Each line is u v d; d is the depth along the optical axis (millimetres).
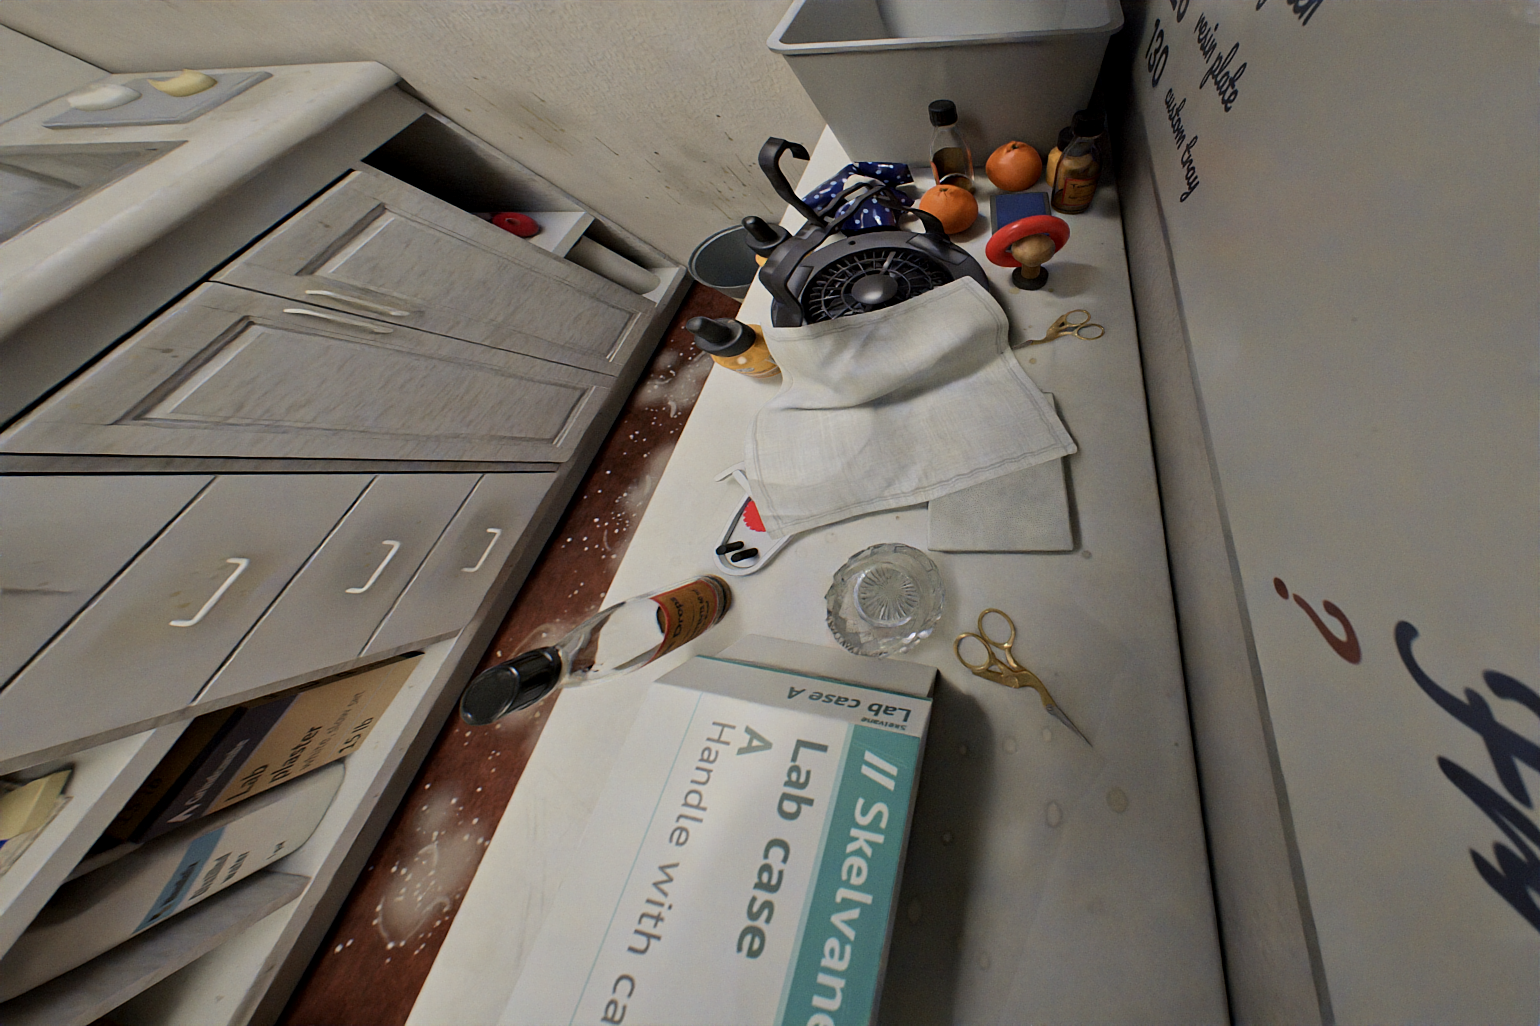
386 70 721
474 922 186
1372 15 102
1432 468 83
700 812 153
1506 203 72
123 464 540
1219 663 184
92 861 588
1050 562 244
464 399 859
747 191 1007
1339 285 109
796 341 241
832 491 249
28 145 631
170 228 545
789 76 697
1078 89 339
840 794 153
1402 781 86
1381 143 98
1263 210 144
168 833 640
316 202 672
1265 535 135
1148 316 305
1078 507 258
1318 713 109
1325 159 116
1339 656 103
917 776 163
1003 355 316
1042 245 294
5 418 475
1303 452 119
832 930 136
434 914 757
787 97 738
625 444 1216
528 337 970
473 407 874
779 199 1032
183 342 565
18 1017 524
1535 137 69
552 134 858
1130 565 240
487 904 189
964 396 286
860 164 371
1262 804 151
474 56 693
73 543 504
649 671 230
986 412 278
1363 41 105
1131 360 309
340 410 701
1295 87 130
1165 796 191
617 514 1111
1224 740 178
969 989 167
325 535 691
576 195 1063
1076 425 286
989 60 316
